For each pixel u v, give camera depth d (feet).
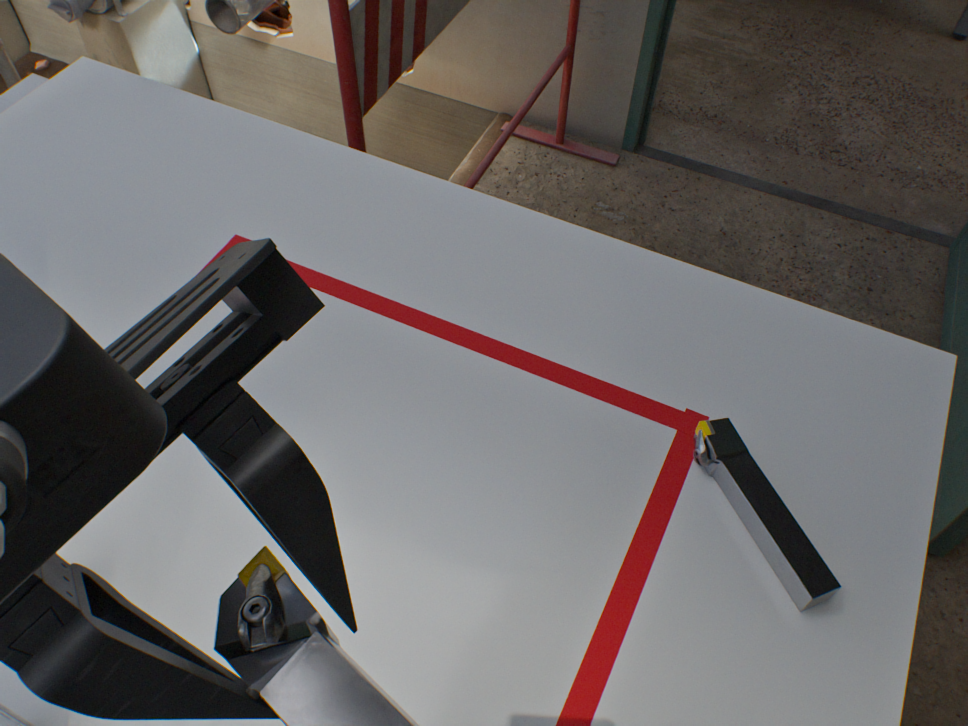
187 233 2.544
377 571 1.887
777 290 6.271
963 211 6.887
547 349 2.302
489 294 2.423
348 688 0.791
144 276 2.429
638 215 6.745
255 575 0.845
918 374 2.284
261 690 0.799
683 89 7.852
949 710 4.410
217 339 0.777
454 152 8.119
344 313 2.362
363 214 2.619
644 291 2.448
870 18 8.743
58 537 0.391
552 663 1.771
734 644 1.807
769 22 8.637
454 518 1.975
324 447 2.086
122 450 0.398
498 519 1.976
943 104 7.820
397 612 1.830
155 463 2.044
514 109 7.438
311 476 0.734
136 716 0.691
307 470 0.728
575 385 2.226
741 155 7.262
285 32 8.038
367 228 2.580
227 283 0.669
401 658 1.768
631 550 1.936
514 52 6.990
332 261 2.488
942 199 6.974
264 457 0.706
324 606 1.834
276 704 0.791
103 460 0.392
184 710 0.725
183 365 0.763
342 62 3.394
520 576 1.890
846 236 6.660
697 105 7.700
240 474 0.699
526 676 1.752
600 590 1.874
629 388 2.227
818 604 1.868
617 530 1.967
